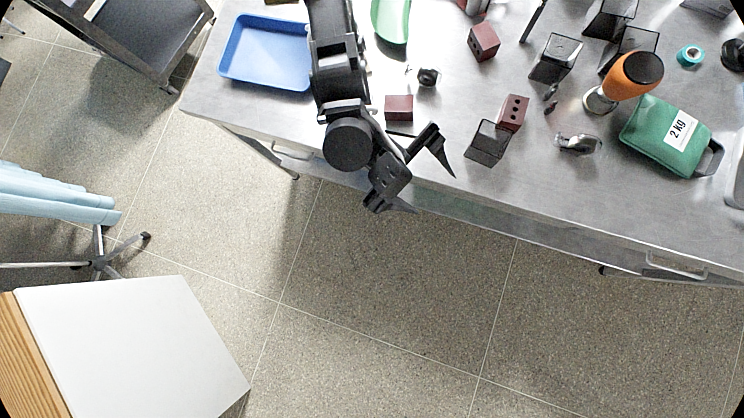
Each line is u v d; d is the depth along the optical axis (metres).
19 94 2.045
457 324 1.525
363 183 1.411
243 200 1.750
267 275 1.666
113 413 0.971
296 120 0.828
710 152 0.704
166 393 1.167
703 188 0.693
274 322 1.622
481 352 1.493
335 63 0.368
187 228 1.760
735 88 0.720
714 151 0.699
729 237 0.672
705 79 0.731
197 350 1.441
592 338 1.450
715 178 0.694
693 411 1.359
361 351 1.553
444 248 1.590
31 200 1.121
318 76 0.370
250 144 1.180
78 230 1.833
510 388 1.454
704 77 0.732
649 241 0.688
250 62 0.869
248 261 1.690
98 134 1.925
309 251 1.662
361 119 0.384
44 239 1.848
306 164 1.455
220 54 0.888
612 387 1.410
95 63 2.015
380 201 0.475
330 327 1.588
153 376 1.169
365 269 1.616
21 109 2.023
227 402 1.384
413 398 1.492
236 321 1.645
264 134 0.841
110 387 1.015
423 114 0.792
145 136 1.887
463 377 1.483
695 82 0.732
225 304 1.666
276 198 1.730
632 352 1.424
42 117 1.993
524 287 1.518
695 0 0.737
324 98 0.389
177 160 1.836
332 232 1.665
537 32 0.795
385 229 1.638
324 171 1.440
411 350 1.528
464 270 1.562
